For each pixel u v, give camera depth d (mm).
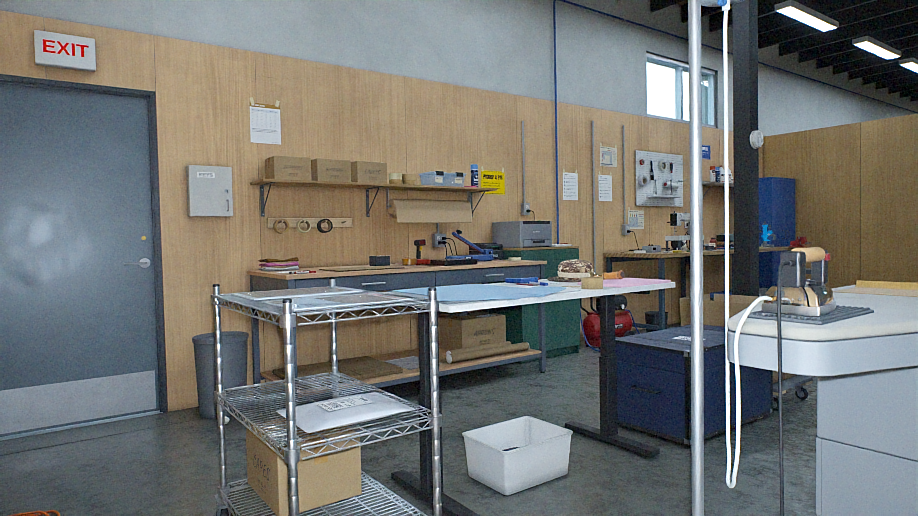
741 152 4147
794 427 3259
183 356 3865
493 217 5397
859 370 1102
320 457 1994
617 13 6395
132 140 3697
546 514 2307
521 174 5591
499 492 2516
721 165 7399
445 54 5070
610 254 6215
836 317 1165
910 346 1140
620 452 2947
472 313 5060
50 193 3450
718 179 7313
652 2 6691
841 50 8383
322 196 4418
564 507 2364
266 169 4091
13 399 3360
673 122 7007
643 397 3185
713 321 3860
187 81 3852
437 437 1816
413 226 4893
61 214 3483
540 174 5737
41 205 3425
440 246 4993
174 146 3813
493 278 4372
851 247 7405
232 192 4033
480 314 4981
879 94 10775
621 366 3299
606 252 6329
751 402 3326
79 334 3546
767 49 8324
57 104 3462
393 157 4771
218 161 3975
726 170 1275
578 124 6042
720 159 7622
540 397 3982
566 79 5946
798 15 6625
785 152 8017
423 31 4935
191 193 3804
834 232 7558
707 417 3063
